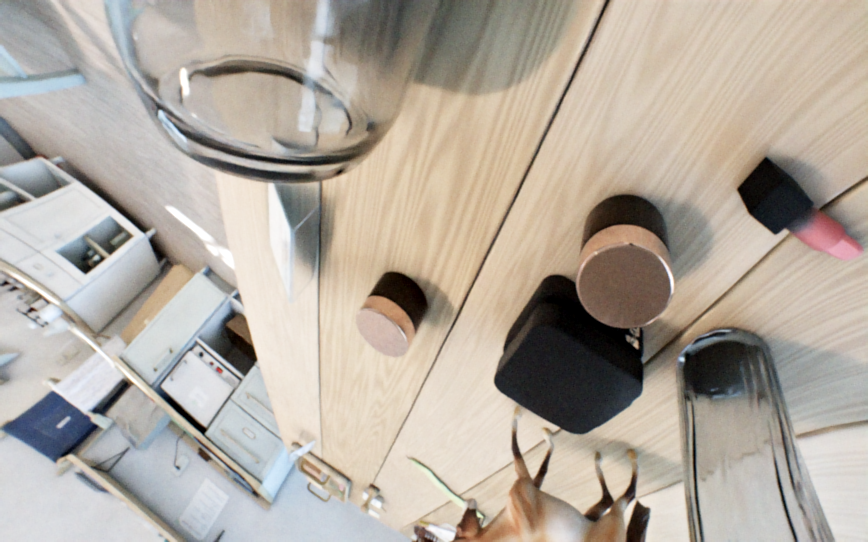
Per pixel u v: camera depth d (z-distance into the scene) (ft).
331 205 1.115
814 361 0.715
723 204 0.627
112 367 6.790
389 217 1.042
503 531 1.075
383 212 1.040
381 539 7.338
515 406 1.352
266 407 6.550
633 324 0.697
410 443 2.035
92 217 7.690
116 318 7.907
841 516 0.973
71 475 6.023
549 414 0.985
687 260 0.732
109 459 6.126
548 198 0.800
